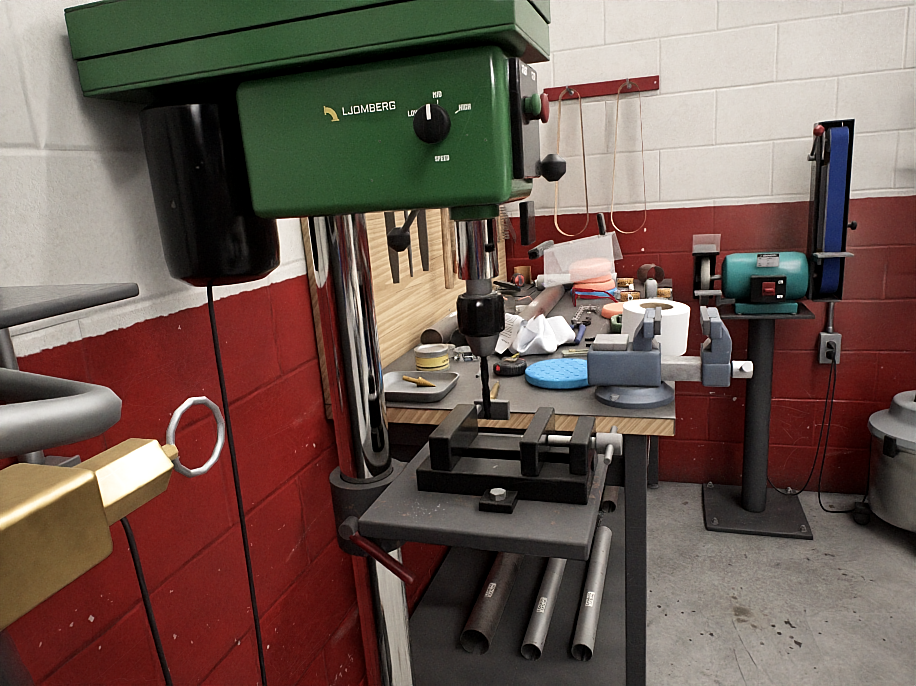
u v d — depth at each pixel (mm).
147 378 880
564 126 2532
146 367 878
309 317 1278
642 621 1258
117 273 830
